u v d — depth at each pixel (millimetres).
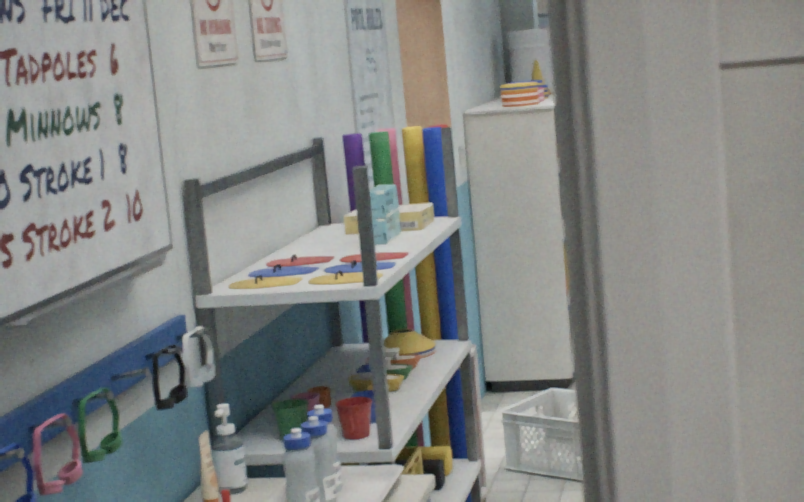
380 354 3191
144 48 3022
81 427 2509
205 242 3258
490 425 6614
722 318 537
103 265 2760
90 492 2684
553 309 7071
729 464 546
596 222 547
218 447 3168
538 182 6982
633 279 544
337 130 4622
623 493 560
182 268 3212
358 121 4886
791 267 542
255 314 3701
